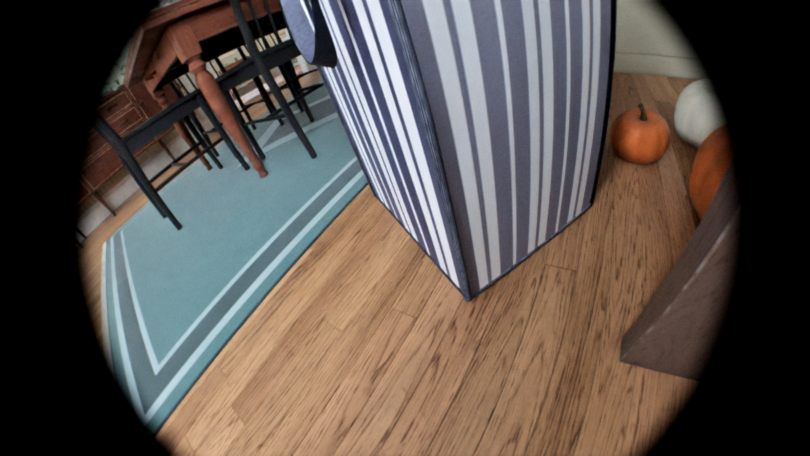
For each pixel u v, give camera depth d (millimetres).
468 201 320
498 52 234
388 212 684
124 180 2151
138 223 1354
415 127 267
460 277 416
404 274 527
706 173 334
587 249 444
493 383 340
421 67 210
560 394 300
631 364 289
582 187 450
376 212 698
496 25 217
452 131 258
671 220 421
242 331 525
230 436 356
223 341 509
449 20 198
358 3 217
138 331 606
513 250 433
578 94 319
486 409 317
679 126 530
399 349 418
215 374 457
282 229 758
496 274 446
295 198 871
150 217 1333
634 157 528
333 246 647
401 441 313
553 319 378
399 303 482
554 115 317
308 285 575
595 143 401
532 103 289
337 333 468
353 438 328
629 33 845
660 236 407
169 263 834
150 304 686
